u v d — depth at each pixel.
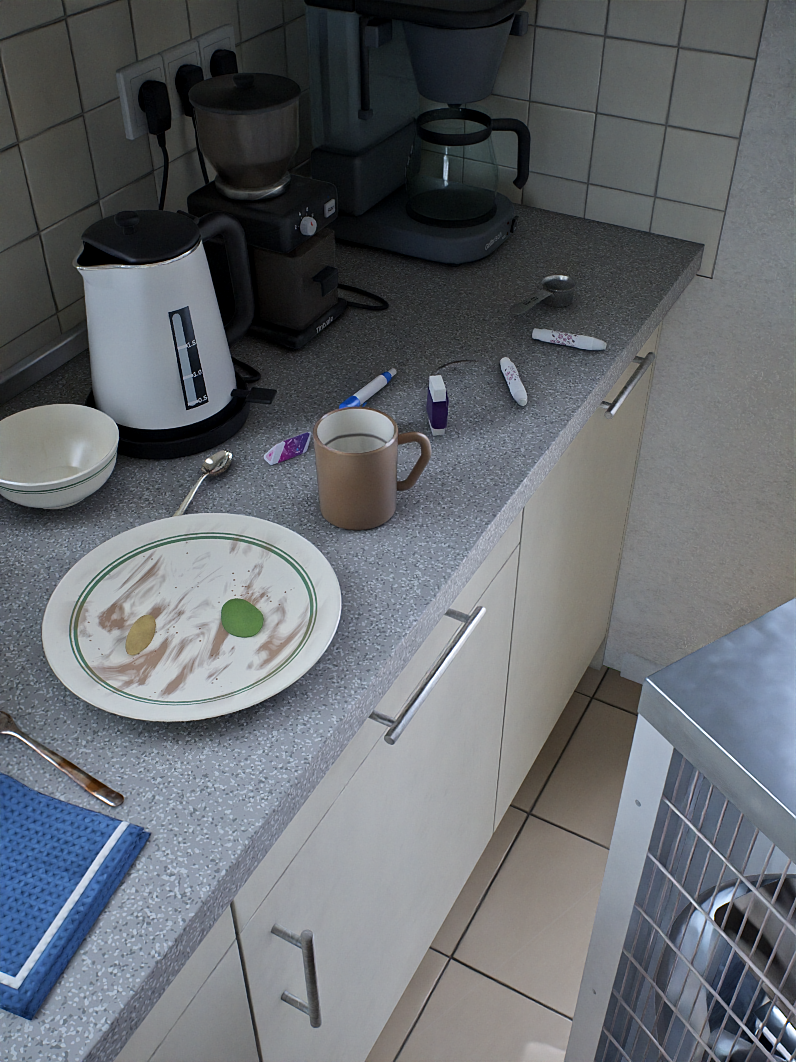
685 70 1.440
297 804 0.855
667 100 1.473
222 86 1.217
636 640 2.077
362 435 1.083
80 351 1.326
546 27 1.500
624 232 1.593
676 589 1.956
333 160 1.487
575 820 1.879
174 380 1.119
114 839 0.790
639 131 1.516
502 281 1.474
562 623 1.703
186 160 1.417
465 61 1.359
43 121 1.185
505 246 1.557
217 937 0.898
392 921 1.365
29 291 1.245
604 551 1.818
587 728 2.036
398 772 1.194
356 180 1.489
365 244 1.543
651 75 1.465
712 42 1.403
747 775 0.791
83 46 1.202
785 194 1.467
